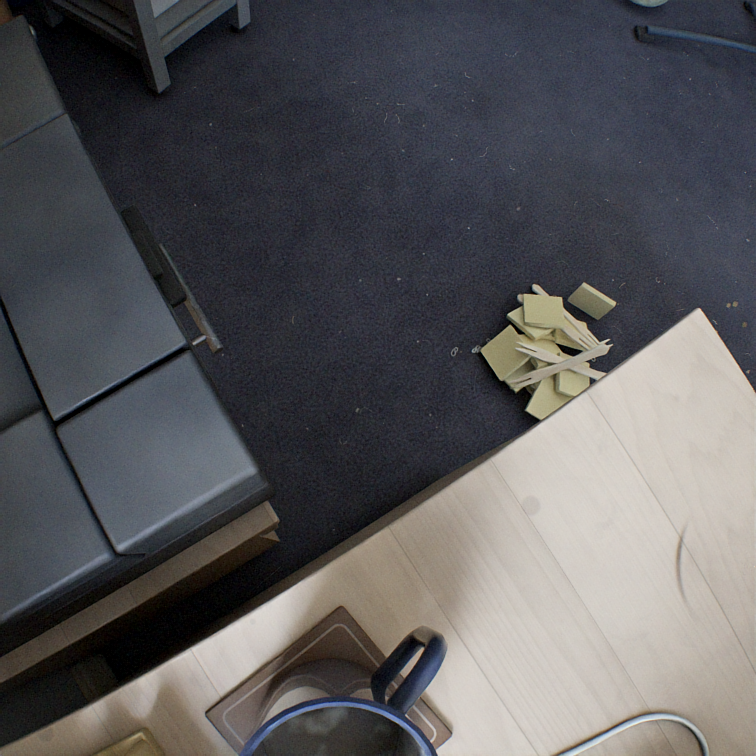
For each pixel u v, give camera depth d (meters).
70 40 1.290
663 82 1.417
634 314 1.209
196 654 0.298
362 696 0.213
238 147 1.233
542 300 1.137
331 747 0.281
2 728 0.548
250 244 1.173
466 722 0.300
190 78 1.276
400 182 1.242
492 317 1.176
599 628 0.320
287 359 1.116
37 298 0.327
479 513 0.332
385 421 1.101
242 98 1.270
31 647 0.411
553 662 0.312
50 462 0.303
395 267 1.186
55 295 0.329
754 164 1.376
